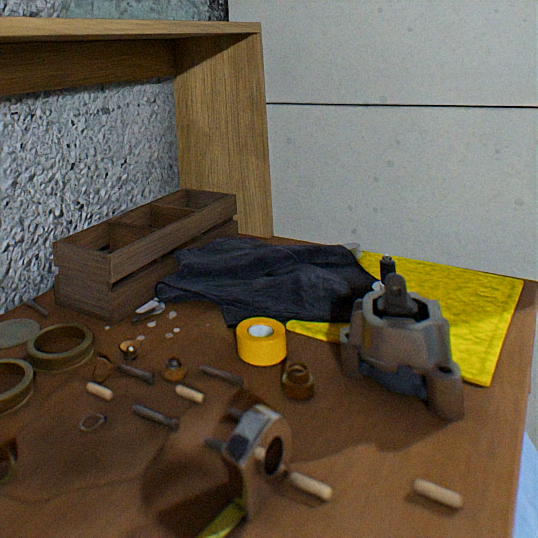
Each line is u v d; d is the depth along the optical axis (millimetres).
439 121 901
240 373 554
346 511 385
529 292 691
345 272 754
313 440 455
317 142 1027
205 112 1009
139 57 955
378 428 465
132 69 938
